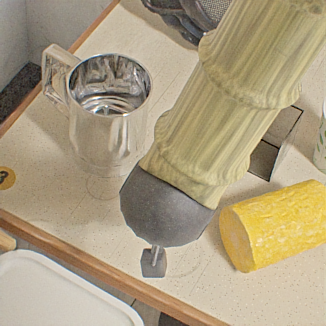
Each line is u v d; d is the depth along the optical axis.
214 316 0.956
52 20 1.863
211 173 0.645
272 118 0.619
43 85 1.055
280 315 0.966
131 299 1.778
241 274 0.994
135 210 0.693
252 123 0.608
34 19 1.890
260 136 0.634
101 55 1.005
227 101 0.593
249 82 0.577
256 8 0.544
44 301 0.942
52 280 0.960
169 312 0.974
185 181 0.659
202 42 0.604
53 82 1.138
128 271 0.977
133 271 0.978
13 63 1.949
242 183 1.074
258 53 0.560
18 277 0.956
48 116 1.102
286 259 1.014
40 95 1.122
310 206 0.967
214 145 0.624
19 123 1.089
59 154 1.066
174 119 0.640
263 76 0.572
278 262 1.010
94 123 0.965
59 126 1.094
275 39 0.549
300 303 0.979
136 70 1.016
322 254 1.024
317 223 0.967
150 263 0.816
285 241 0.950
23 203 1.015
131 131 0.990
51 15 1.851
